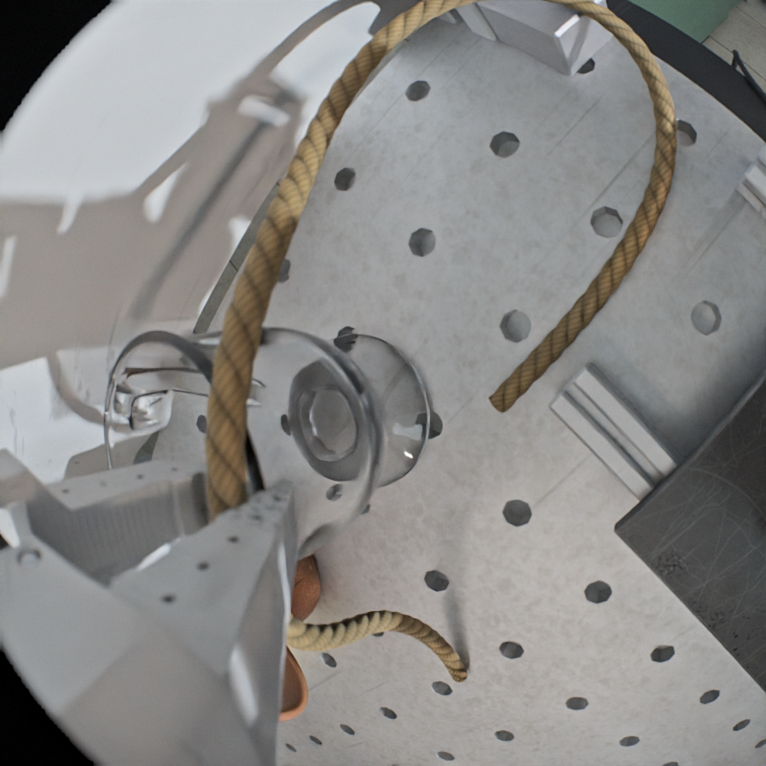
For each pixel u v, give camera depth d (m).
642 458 0.152
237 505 0.084
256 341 0.090
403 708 0.233
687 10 0.557
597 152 0.157
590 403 0.157
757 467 0.127
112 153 0.119
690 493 0.138
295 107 0.177
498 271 0.180
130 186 0.141
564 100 0.158
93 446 0.226
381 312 0.201
